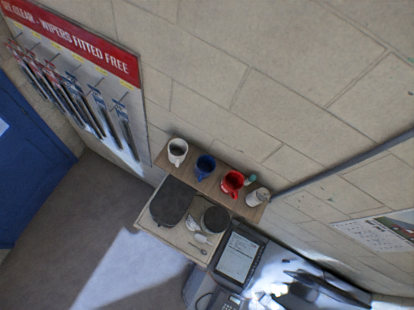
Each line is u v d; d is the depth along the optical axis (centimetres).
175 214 122.0
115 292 204.1
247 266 161.9
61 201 222.0
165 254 223.4
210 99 74.2
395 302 149.3
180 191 126.6
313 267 170.1
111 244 217.6
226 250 163.2
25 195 184.9
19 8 77.2
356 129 55.1
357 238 103.2
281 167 86.5
